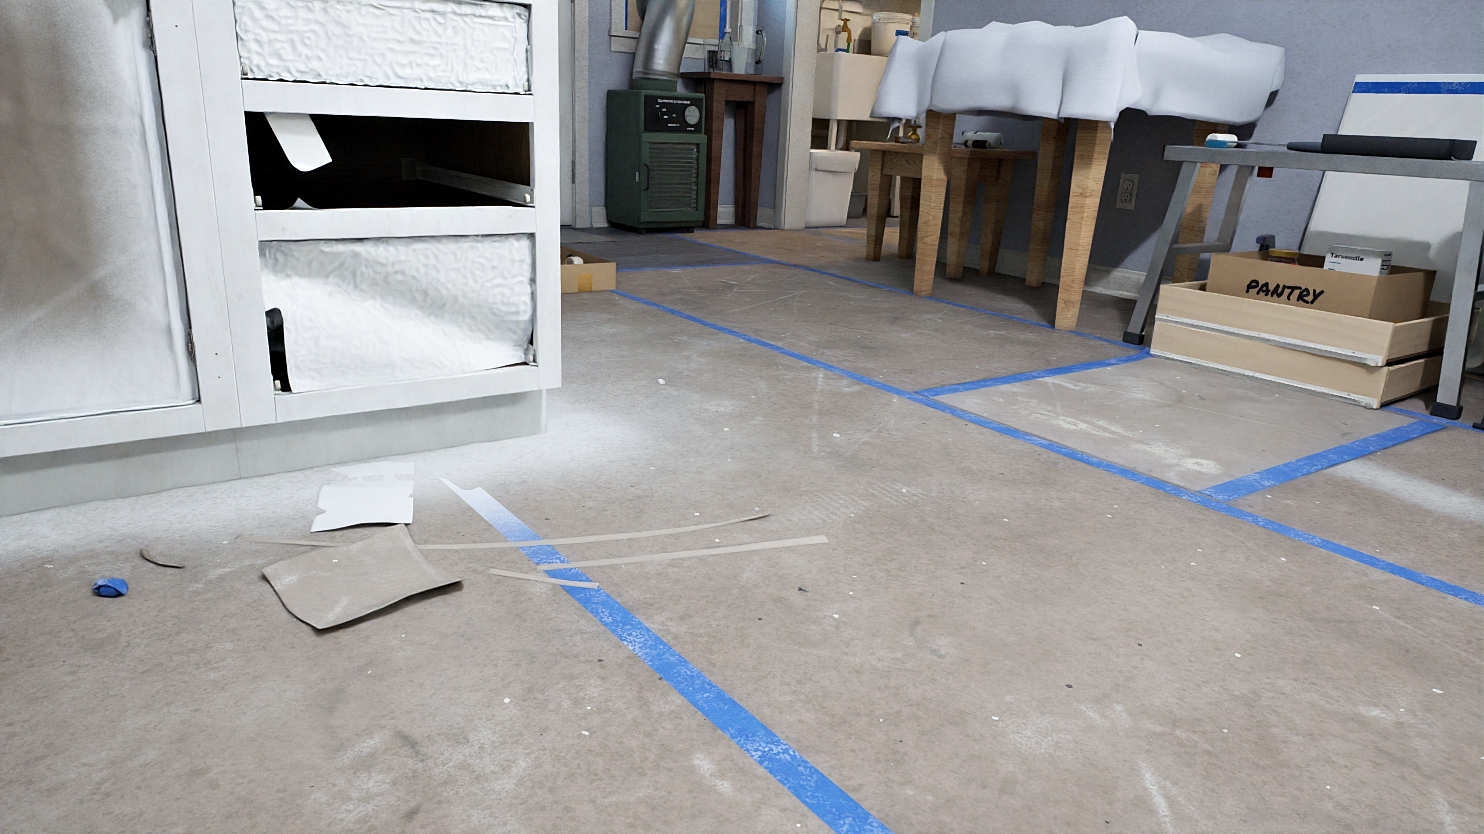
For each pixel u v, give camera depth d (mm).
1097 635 1070
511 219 1435
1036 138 3533
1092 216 2607
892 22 5702
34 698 871
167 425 1247
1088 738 887
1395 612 1157
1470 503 1528
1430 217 2485
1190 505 1463
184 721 849
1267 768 857
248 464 1383
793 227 4852
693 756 836
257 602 1054
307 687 907
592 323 2506
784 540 1268
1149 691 967
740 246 4130
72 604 1031
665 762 826
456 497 1360
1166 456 1683
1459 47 2457
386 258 1359
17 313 1146
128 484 1302
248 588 1082
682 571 1173
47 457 1240
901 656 1009
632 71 4316
